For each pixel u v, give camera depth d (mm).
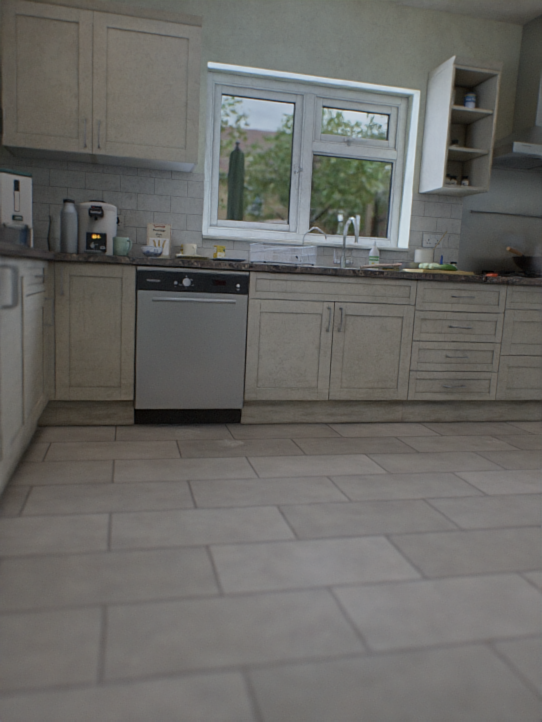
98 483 2370
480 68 3664
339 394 3482
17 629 1399
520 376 3761
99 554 1784
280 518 2118
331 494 2379
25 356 2344
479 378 3686
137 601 1542
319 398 3456
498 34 3995
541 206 4258
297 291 3335
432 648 1407
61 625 1423
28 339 2411
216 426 3344
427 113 3918
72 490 2282
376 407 3611
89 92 3172
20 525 1954
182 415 3353
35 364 2659
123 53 3188
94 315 3099
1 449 1910
